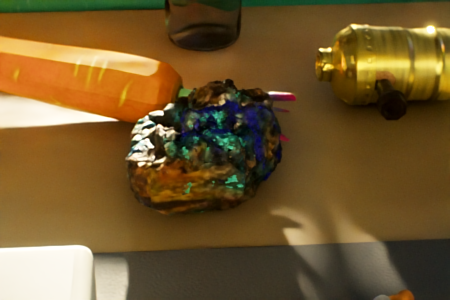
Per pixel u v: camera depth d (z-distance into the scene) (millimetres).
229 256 348
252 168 364
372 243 355
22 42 432
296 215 374
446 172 399
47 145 416
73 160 406
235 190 362
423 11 534
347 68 425
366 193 387
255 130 367
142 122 386
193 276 339
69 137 422
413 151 413
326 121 434
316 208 378
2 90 438
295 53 490
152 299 328
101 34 508
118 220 371
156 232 365
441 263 345
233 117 364
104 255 348
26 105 445
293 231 365
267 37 506
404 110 410
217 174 353
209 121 362
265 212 376
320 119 435
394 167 402
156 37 505
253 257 347
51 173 398
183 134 357
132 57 420
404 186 391
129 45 497
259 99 375
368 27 432
